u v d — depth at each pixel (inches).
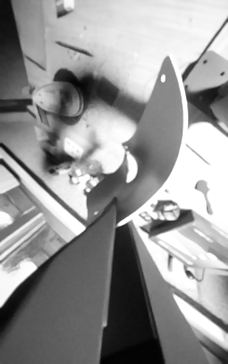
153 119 3.35
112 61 8.22
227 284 17.22
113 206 2.54
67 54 9.71
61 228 17.98
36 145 28.68
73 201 20.10
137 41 6.79
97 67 9.08
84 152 17.23
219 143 7.36
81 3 6.99
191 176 10.24
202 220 11.11
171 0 5.05
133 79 8.33
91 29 7.66
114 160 14.76
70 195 20.84
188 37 5.53
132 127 10.86
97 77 9.61
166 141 2.82
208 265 12.92
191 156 9.28
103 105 10.99
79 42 8.56
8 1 19.24
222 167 8.31
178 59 6.30
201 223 10.48
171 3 5.11
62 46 9.49
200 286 15.59
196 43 5.51
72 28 8.26
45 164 24.50
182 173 10.61
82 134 15.10
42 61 11.22
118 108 10.36
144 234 19.94
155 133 3.45
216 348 12.19
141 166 4.33
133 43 6.97
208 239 10.60
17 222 15.30
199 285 15.66
